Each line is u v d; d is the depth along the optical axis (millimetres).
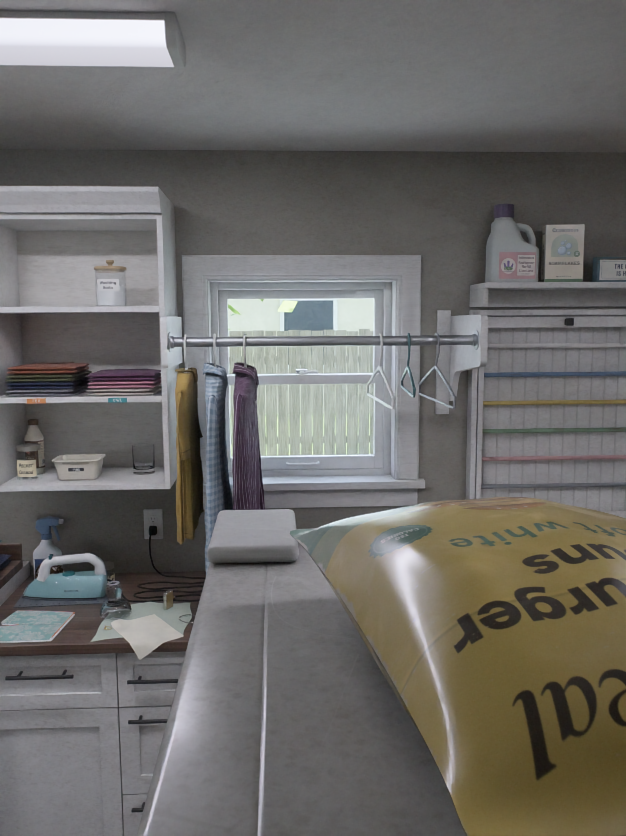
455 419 2769
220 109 2113
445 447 2780
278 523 535
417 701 226
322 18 1487
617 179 2688
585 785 185
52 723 2211
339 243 2668
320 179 2637
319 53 1679
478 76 1842
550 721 197
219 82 1877
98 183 2602
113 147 2558
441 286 2705
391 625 265
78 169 2592
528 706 202
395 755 268
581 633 225
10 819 2251
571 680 208
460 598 249
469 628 234
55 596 2487
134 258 2628
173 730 286
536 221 2693
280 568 474
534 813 179
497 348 2731
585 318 2689
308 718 293
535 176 2672
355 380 2825
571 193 2686
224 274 2648
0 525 2734
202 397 2700
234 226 2642
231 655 349
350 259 2659
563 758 189
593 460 2802
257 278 2658
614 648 218
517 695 206
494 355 2734
